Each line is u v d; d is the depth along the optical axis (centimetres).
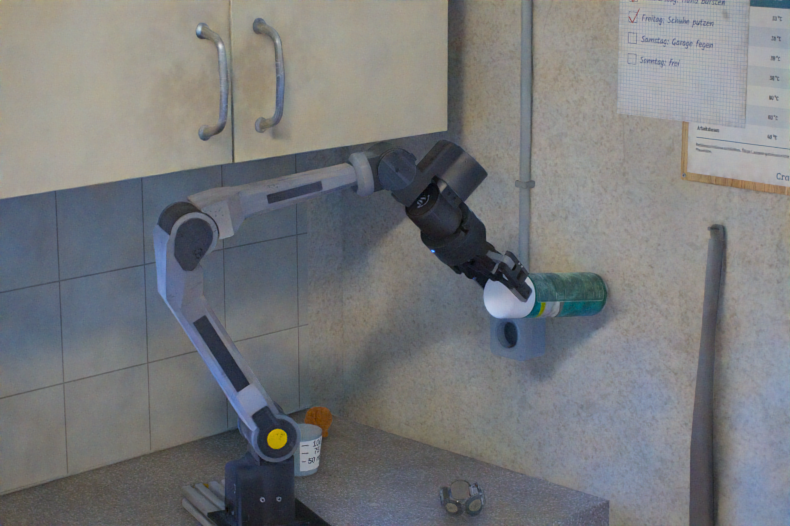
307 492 259.5
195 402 281.7
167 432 278.6
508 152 270.0
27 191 215.0
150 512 251.8
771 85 235.1
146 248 270.5
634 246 256.0
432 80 260.2
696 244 248.3
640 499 262.2
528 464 276.9
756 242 241.3
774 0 232.8
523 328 267.2
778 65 233.9
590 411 266.4
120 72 221.8
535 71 263.9
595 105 257.0
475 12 270.4
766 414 244.4
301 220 291.5
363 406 301.4
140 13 222.6
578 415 268.2
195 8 228.4
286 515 236.0
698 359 247.7
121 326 269.4
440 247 237.2
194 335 227.6
